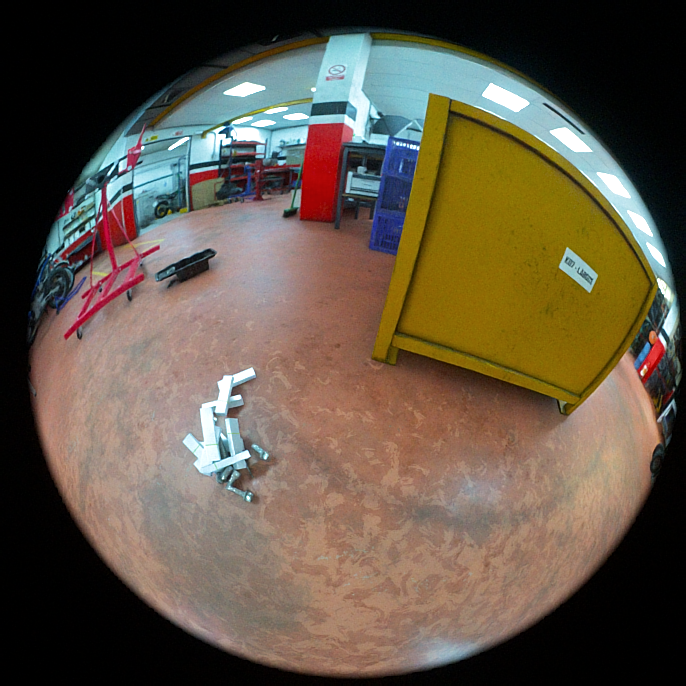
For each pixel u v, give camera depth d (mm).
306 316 819
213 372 582
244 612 128
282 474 421
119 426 348
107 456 257
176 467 354
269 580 225
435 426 556
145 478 291
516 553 252
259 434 480
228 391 499
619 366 1147
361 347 738
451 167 289
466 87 733
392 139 829
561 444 501
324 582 246
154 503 256
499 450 504
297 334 744
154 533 193
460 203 341
